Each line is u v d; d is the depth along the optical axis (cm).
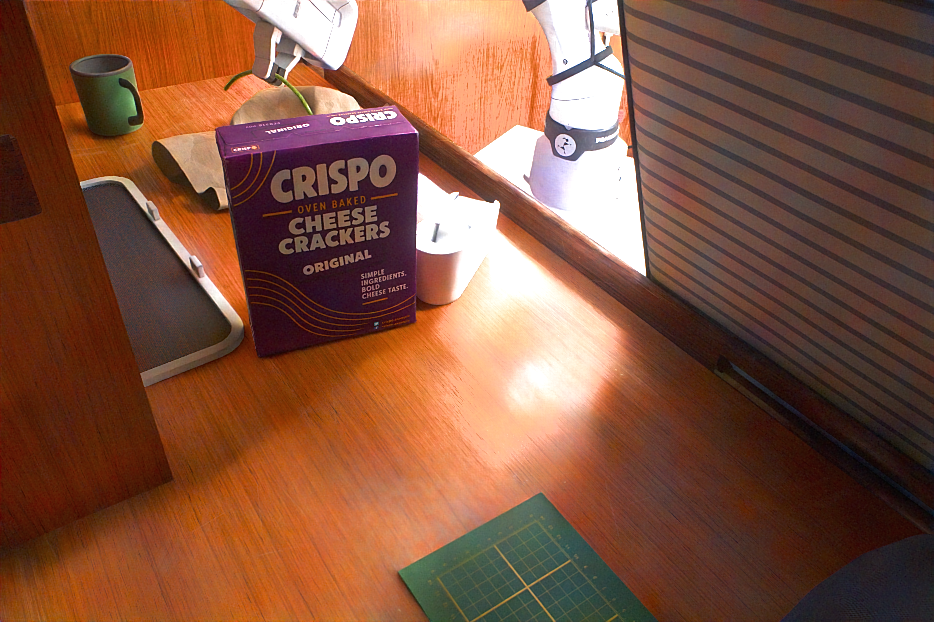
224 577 51.8
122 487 55.8
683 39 50.4
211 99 117.4
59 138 39.9
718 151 54.6
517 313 76.9
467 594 51.2
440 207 93.5
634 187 130.0
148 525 54.9
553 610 50.5
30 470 50.4
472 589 51.5
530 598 51.1
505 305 77.9
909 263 45.7
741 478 60.7
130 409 52.3
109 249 82.5
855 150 43.9
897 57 37.9
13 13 35.7
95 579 51.3
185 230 86.9
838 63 41.1
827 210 48.9
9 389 46.3
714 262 64.4
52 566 52.0
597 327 75.6
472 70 154.0
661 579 53.1
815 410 62.3
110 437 52.7
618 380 69.5
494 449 62.1
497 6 148.9
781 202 52.2
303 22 72.0
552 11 107.3
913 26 36.3
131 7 111.6
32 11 104.8
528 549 54.2
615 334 74.8
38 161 40.0
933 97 37.6
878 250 47.2
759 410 67.1
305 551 53.7
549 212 85.8
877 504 59.2
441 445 62.3
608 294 80.2
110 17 110.8
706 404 67.4
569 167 119.2
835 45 40.6
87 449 52.1
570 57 109.8
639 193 68.5
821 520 57.7
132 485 56.3
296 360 69.9
